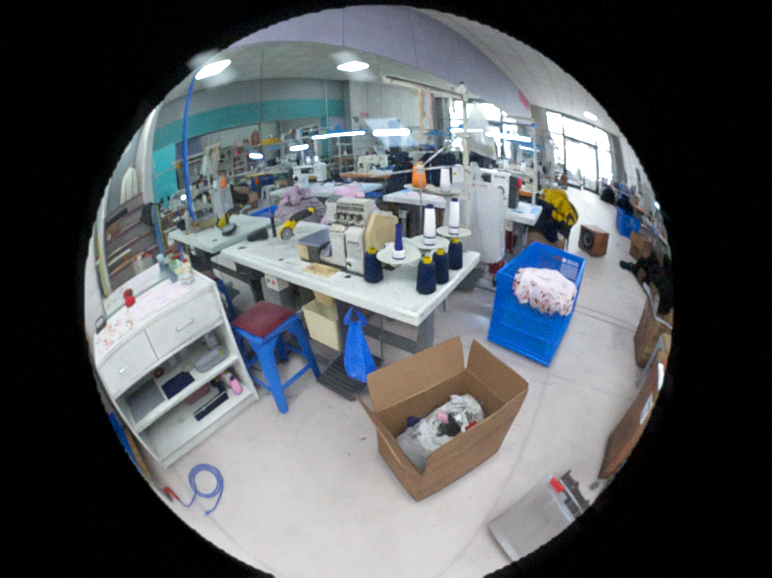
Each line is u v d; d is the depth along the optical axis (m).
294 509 0.954
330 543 0.811
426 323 1.193
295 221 1.436
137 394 1.014
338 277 1.056
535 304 1.481
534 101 8.078
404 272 1.065
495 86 4.698
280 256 1.278
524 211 1.883
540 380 1.518
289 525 0.874
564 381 1.473
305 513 0.942
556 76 3.502
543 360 1.610
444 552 0.741
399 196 2.276
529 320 1.599
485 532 0.795
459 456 0.909
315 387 1.615
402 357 1.808
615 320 1.909
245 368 1.395
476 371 1.209
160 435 1.094
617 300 2.175
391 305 0.879
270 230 1.671
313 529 0.871
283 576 0.545
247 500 0.957
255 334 1.281
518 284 1.512
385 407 1.115
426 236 0.993
